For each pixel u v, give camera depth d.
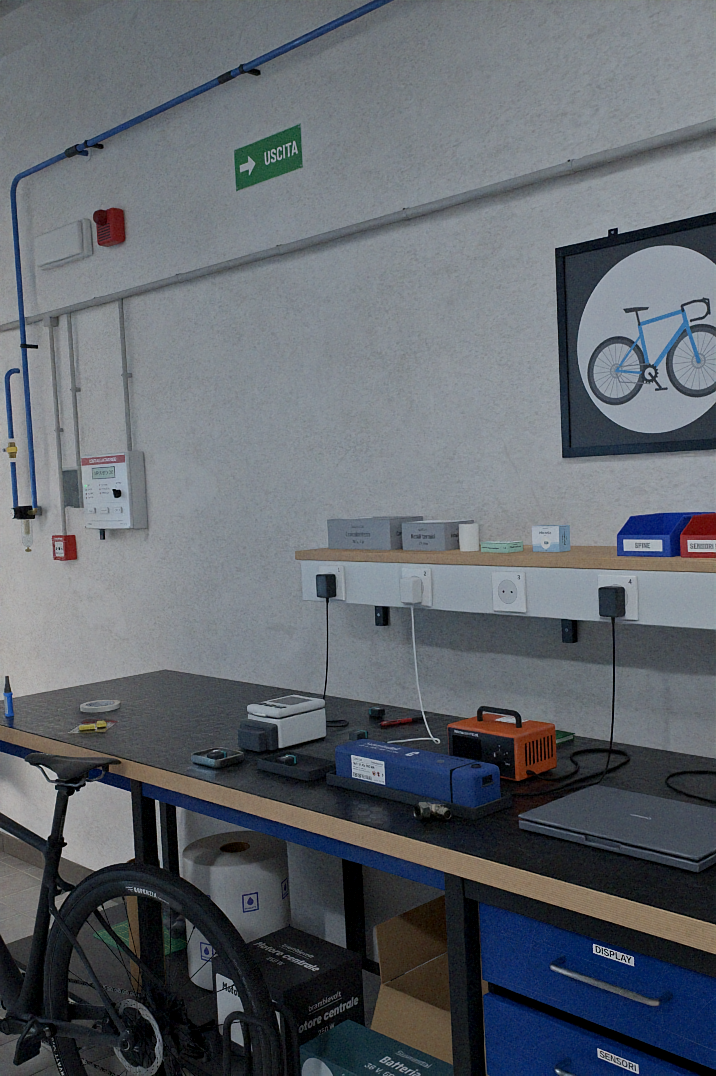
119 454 3.694
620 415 2.372
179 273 3.438
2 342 4.368
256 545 3.317
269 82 3.113
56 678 4.266
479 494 2.679
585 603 2.160
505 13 2.518
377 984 2.859
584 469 2.457
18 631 4.462
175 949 3.130
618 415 2.375
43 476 4.218
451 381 2.715
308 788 2.179
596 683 2.478
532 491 2.564
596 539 2.448
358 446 2.968
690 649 2.304
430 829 1.893
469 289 2.653
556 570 2.203
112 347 3.802
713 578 1.961
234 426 3.349
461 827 1.896
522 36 2.490
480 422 2.659
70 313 3.943
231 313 3.317
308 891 3.265
